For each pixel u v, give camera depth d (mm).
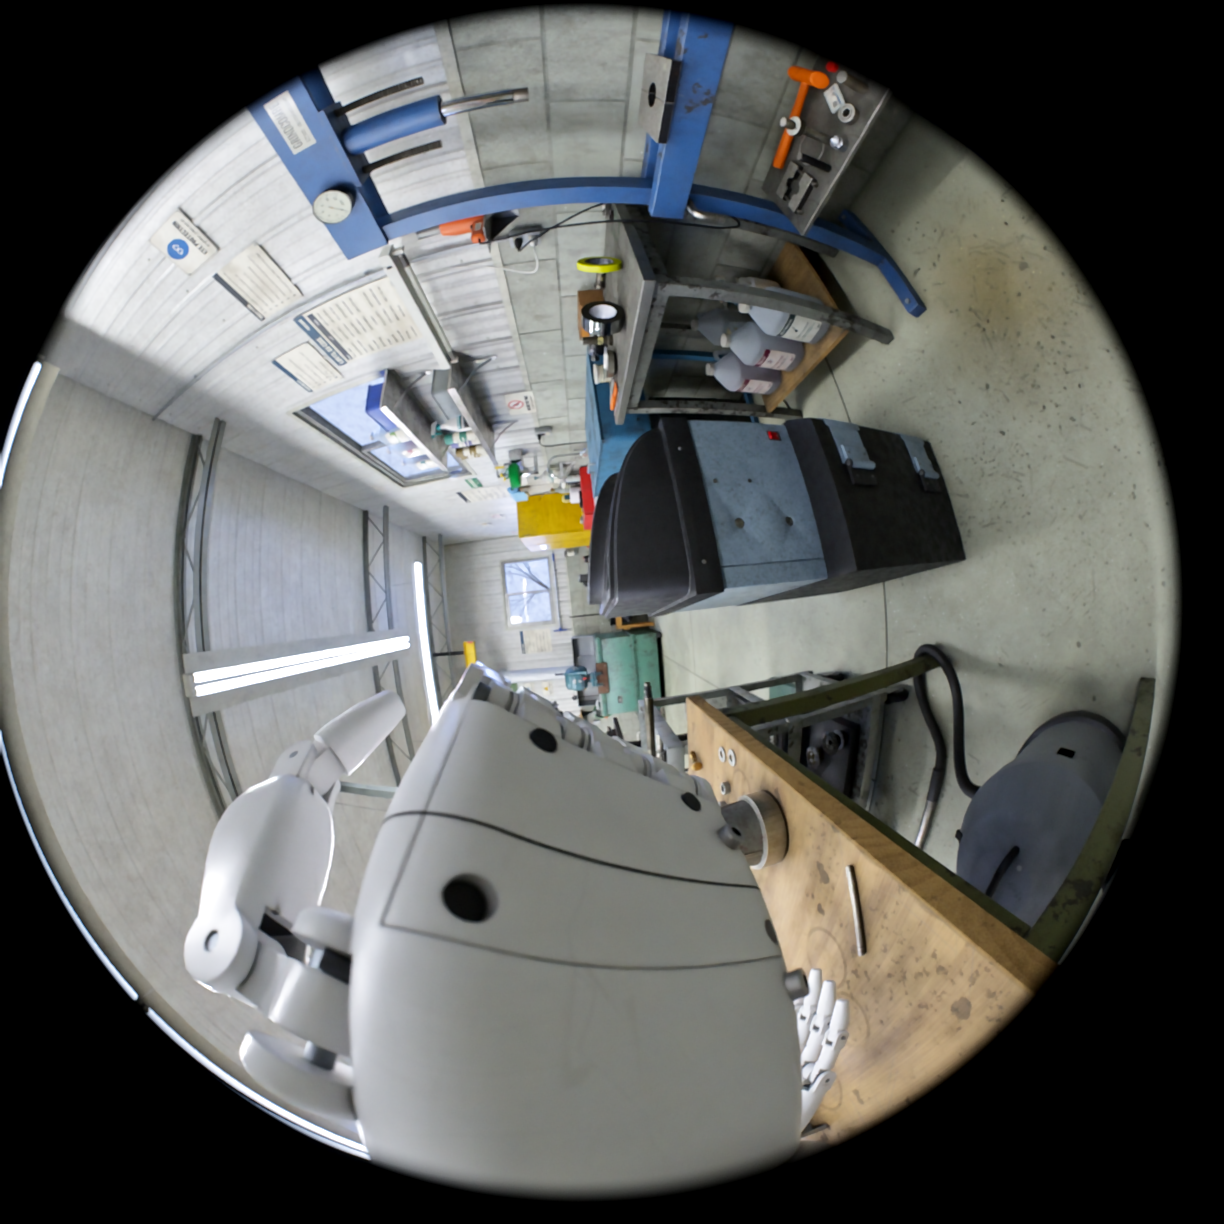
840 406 922
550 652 5483
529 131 312
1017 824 156
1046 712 270
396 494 2913
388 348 1125
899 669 639
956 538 548
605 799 54
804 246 600
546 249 780
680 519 667
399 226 407
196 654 937
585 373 1598
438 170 387
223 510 1348
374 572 3307
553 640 5483
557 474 2802
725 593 715
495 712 61
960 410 444
